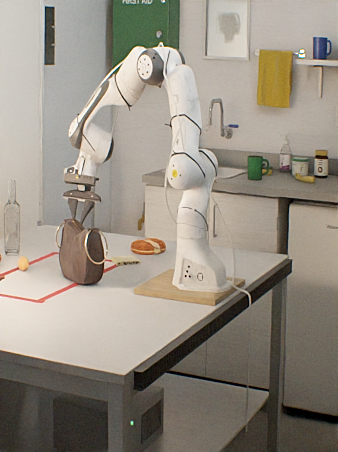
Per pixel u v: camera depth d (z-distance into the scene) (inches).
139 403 134.41
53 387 103.66
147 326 115.81
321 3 188.64
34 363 103.94
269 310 175.98
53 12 180.72
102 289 132.13
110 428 101.02
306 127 192.94
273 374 156.66
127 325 116.01
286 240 179.23
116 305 124.49
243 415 149.08
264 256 154.34
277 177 185.19
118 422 100.50
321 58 184.62
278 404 156.90
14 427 142.15
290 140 194.81
